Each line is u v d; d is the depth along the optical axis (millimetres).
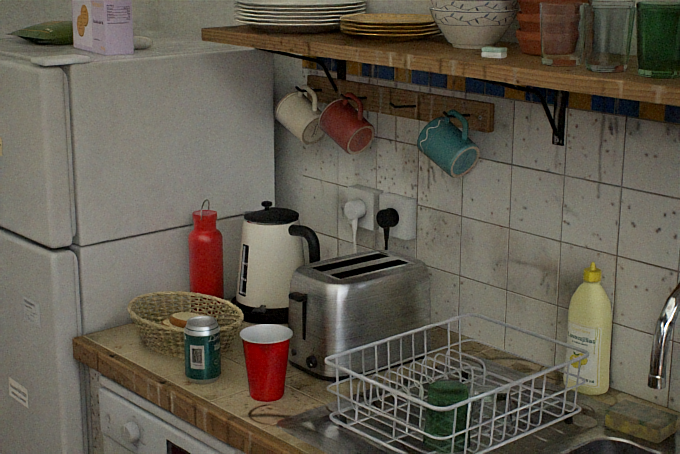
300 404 2082
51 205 2339
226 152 2595
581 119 2105
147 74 2424
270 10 2308
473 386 2173
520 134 2217
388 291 2189
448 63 1934
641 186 2032
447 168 2231
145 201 2481
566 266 2186
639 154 2024
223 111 2568
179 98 2487
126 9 2454
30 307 2474
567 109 2126
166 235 2533
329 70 2599
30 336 2499
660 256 2027
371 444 1933
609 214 2093
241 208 2653
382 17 2323
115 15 2444
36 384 2516
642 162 2022
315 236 2442
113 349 2343
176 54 2471
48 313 2416
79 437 2486
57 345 2414
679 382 2040
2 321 2594
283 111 2575
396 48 2084
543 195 2199
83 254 2407
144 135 2447
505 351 2136
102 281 2449
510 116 2228
